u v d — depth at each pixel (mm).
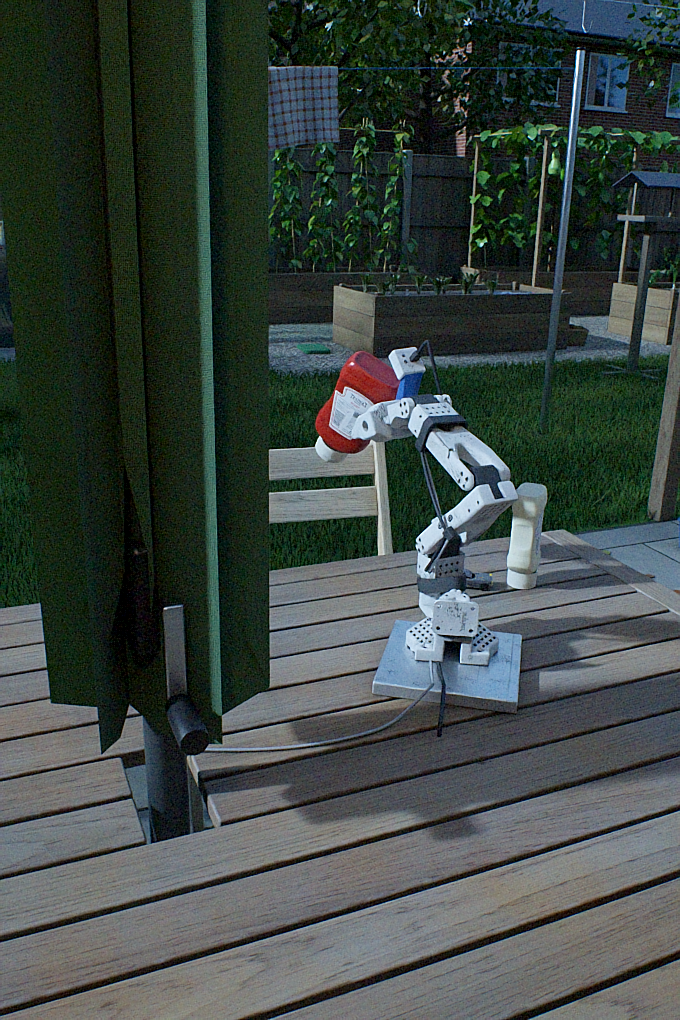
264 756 863
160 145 579
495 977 620
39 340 664
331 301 9388
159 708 742
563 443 4695
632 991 610
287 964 626
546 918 677
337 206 10301
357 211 10416
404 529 3445
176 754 785
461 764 865
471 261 10748
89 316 613
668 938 656
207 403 618
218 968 621
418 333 7462
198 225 579
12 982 604
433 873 717
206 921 663
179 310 609
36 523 707
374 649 1075
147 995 597
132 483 653
